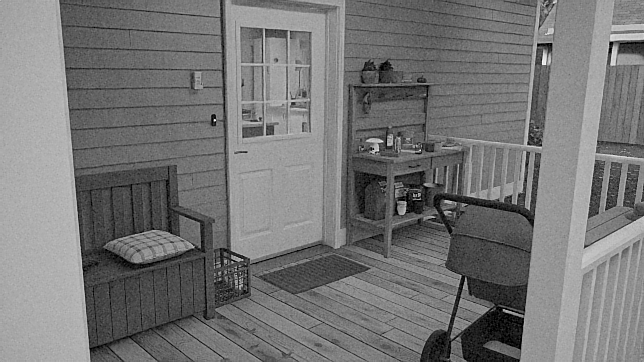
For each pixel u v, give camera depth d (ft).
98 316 9.374
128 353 9.663
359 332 10.549
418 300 12.058
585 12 4.904
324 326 10.780
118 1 10.221
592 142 5.258
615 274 6.973
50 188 1.854
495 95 20.527
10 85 1.718
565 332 5.618
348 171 15.366
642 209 11.907
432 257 14.879
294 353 9.734
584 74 4.983
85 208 10.456
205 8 11.504
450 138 17.095
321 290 12.545
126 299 9.686
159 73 11.043
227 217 12.823
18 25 1.706
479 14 18.822
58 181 1.868
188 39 11.359
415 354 9.755
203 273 10.746
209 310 10.950
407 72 16.628
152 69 10.933
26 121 1.767
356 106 15.264
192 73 11.560
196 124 11.834
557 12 5.084
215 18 11.729
